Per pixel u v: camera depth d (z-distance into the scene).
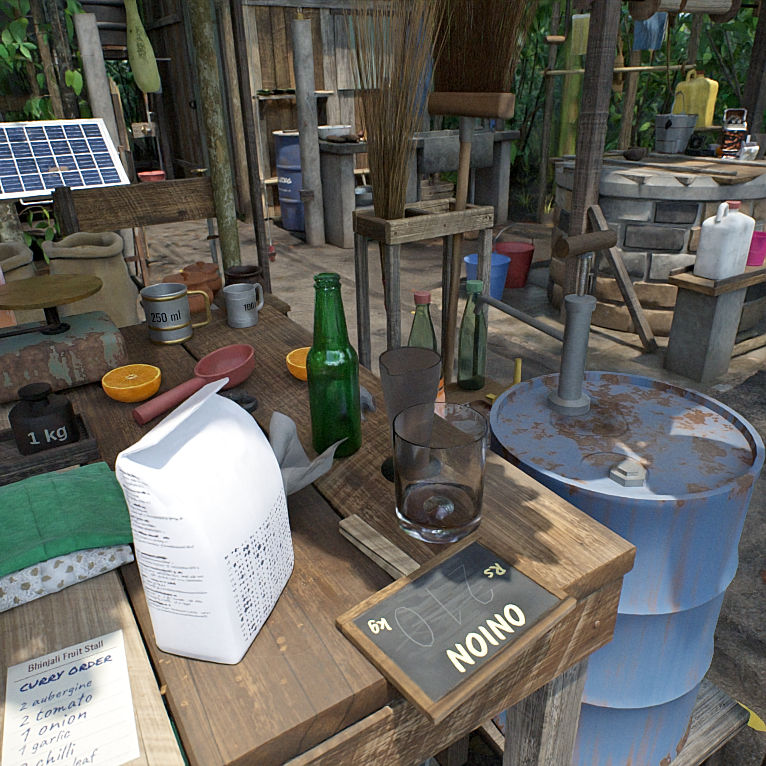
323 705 0.411
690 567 0.752
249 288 1.069
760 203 2.887
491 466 0.660
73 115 4.037
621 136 4.821
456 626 0.459
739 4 3.140
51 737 0.393
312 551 0.547
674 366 2.760
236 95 5.493
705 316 2.578
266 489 0.456
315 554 0.543
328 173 4.905
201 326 1.017
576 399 0.907
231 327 1.058
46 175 3.473
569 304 0.851
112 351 0.832
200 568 0.400
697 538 0.733
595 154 2.942
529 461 0.776
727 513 0.736
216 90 2.398
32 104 4.071
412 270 4.388
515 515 0.585
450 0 1.289
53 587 0.502
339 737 0.422
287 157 5.336
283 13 5.526
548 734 0.627
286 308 2.361
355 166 6.405
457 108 1.282
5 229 4.035
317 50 5.795
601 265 3.173
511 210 6.221
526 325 3.343
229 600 0.418
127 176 3.791
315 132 4.786
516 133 5.414
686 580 0.760
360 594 0.500
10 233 4.055
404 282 4.130
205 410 0.449
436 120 6.609
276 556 0.476
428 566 0.512
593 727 0.871
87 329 0.846
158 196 2.494
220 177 2.521
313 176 4.902
